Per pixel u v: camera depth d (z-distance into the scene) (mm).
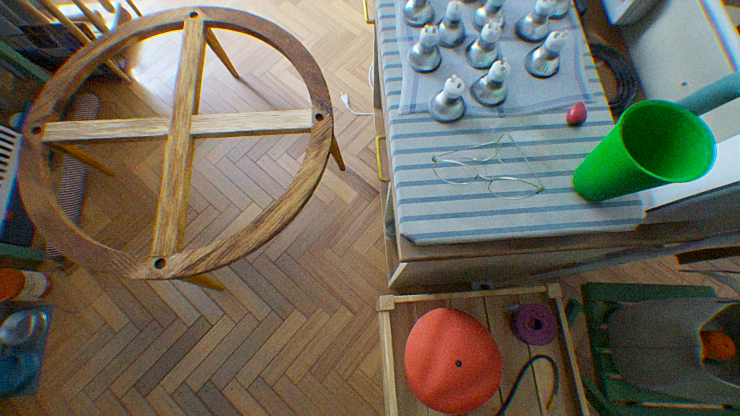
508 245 460
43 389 1165
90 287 1272
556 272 822
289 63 1594
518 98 429
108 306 1250
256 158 1439
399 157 404
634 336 687
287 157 1440
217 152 1448
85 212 1364
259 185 1400
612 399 746
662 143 329
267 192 1391
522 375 658
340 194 1388
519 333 655
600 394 721
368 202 1377
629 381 715
